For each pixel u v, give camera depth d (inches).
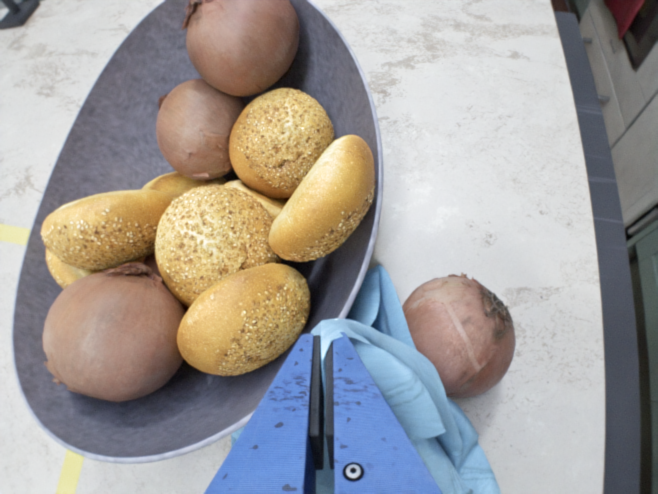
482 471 8.50
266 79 8.86
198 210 7.32
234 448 2.72
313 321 8.80
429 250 11.33
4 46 19.56
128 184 11.36
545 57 14.10
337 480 2.43
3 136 15.93
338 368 3.50
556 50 14.22
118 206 6.97
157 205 7.64
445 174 12.33
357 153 6.69
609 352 9.62
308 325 8.87
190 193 7.66
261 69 8.48
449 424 7.25
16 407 10.63
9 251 13.12
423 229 11.63
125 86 10.46
